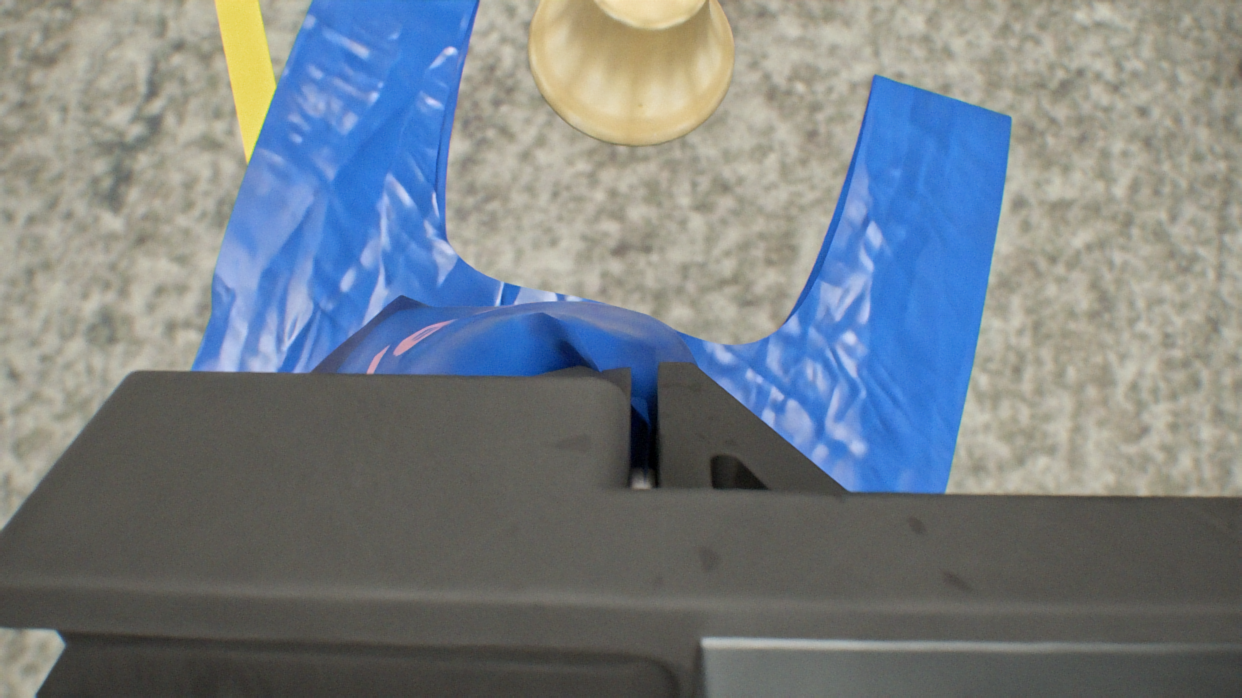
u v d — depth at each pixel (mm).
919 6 334
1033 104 331
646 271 304
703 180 312
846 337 304
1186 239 326
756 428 83
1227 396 315
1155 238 325
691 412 86
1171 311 320
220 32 307
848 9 331
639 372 90
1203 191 330
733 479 82
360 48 308
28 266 286
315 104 302
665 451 81
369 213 297
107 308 285
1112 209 325
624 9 263
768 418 296
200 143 299
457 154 306
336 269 293
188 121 300
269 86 304
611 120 304
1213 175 332
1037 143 328
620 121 304
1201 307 321
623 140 309
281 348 285
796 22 328
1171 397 313
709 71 305
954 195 317
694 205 310
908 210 315
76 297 285
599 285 302
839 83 325
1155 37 342
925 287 310
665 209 309
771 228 311
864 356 303
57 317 283
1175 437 310
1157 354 316
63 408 278
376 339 166
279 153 298
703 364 297
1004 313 313
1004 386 308
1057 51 336
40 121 295
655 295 303
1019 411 307
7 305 283
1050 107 331
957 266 313
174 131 299
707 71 304
